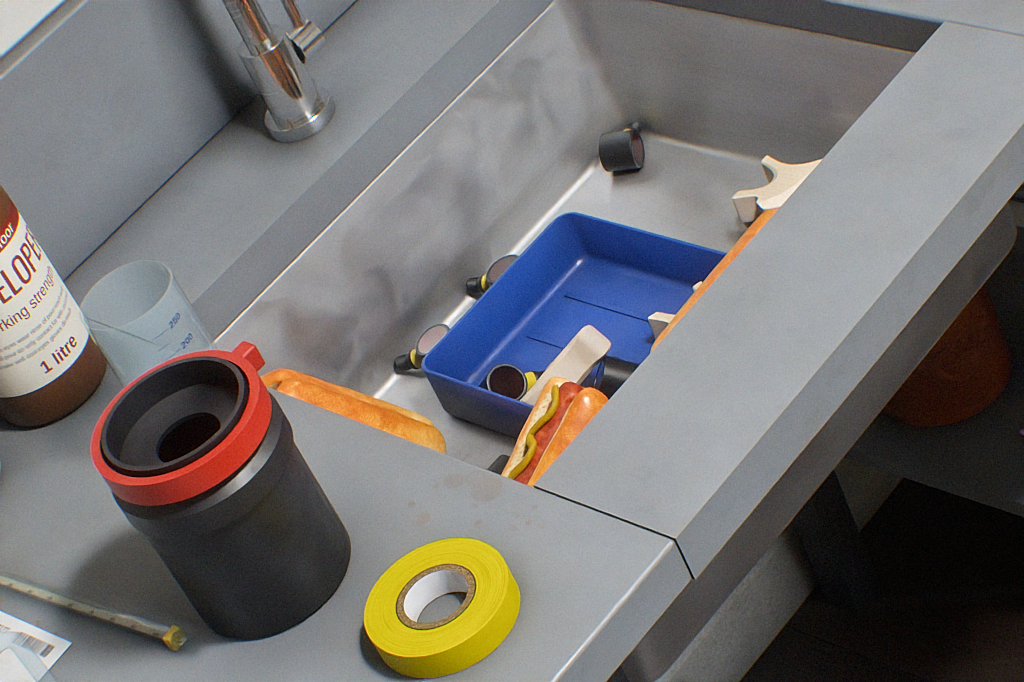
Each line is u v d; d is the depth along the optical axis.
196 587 1.434
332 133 1.807
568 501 1.443
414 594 1.413
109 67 1.777
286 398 1.606
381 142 1.805
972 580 2.499
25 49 1.727
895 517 2.600
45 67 1.737
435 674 1.378
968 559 2.521
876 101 1.602
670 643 1.574
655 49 1.884
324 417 1.578
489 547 1.410
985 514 2.556
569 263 1.881
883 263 1.488
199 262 1.752
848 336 1.457
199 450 1.368
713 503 1.405
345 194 1.794
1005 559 2.503
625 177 1.947
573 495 1.444
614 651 1.376
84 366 1.672
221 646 1.462
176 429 1.465
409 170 1.832
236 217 1.775
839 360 1.456
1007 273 2.468
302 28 1.804
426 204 1.853
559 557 1.412
